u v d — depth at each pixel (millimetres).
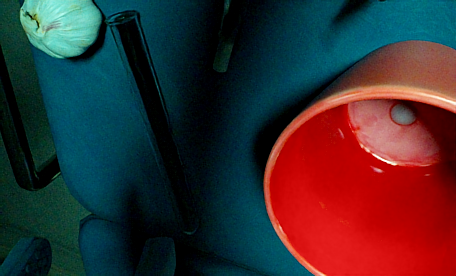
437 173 255
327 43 257
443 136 249
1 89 410
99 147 384
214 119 319
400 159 267
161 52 307
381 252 227
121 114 353
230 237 381
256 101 297
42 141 1711
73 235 1973
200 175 353
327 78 268
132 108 345
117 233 458
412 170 265
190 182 362
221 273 422
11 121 430
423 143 256
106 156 386
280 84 283
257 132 309
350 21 246
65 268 1970
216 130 323
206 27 283
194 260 431
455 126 244
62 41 287
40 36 281
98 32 300
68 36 284
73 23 283
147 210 402
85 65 341
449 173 249
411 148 261
